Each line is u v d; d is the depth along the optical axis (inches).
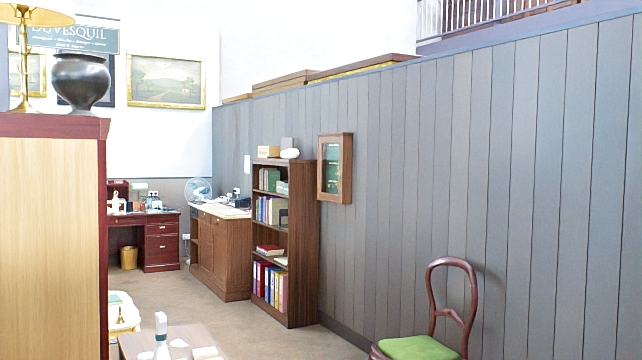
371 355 114.88
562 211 94.61
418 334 132.00
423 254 129.70
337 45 332.40
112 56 260.67
